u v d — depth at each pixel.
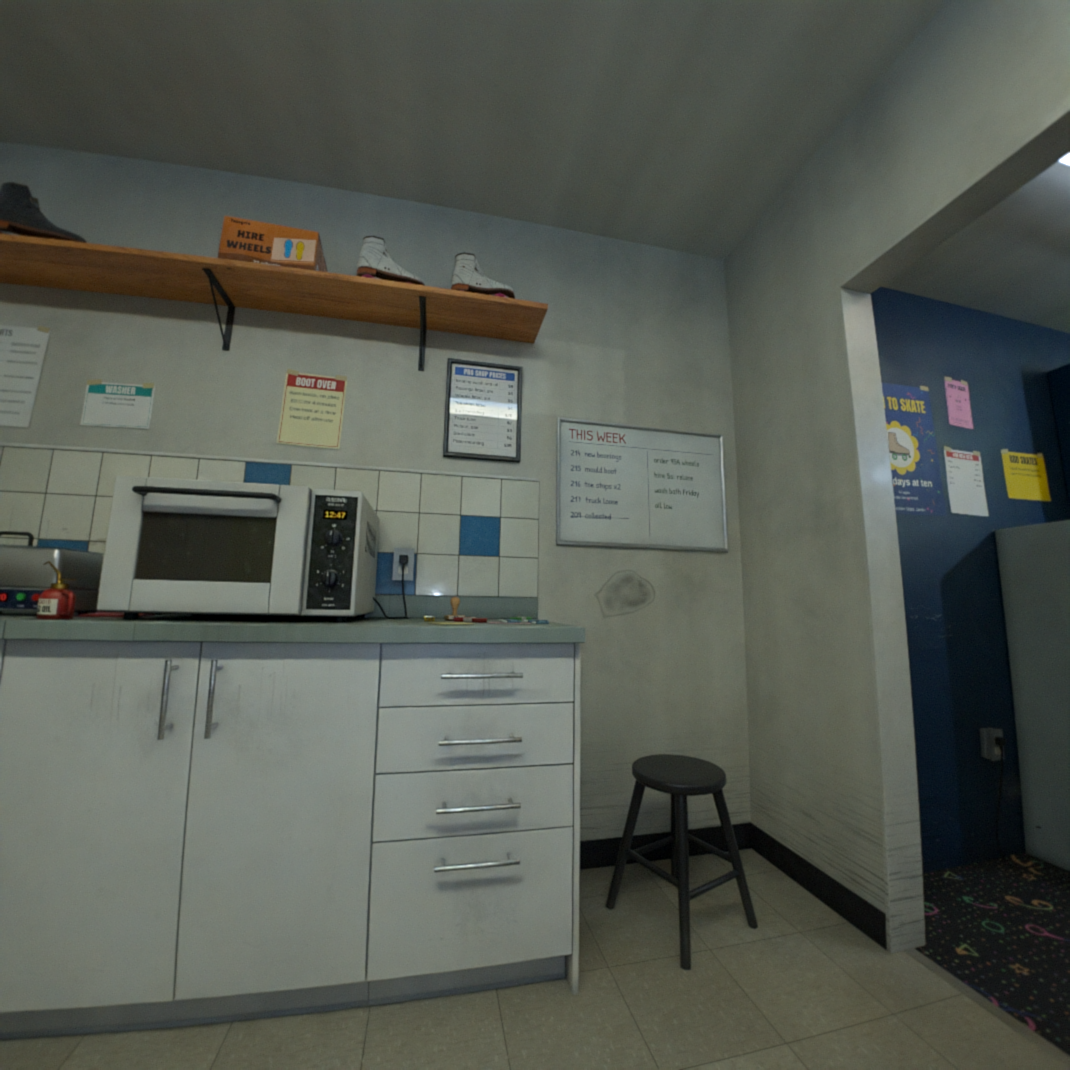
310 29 1.286
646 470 1.943
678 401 2.033
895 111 1.328
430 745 1.116
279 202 1.774
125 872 0.947
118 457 1.526
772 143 1.612
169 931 0.948
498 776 1.139
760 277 1.932
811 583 1.605
